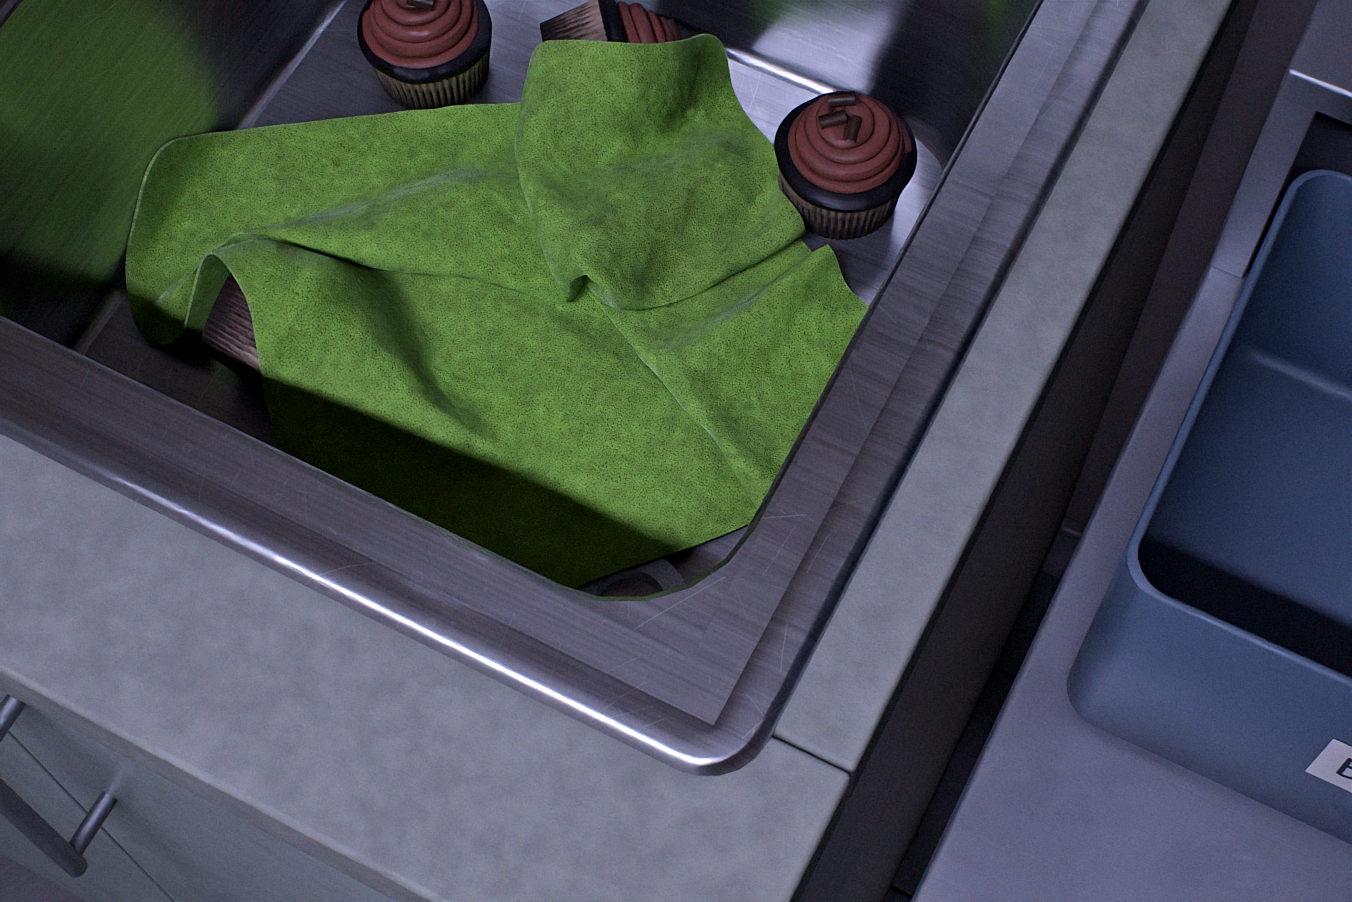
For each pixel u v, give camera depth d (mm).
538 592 661
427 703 646
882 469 678
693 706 642
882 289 715
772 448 867
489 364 886
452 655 652
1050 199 732
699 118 949
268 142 951
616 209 894
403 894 633
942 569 665
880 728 660
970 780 633
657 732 637
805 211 910
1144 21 768
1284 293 663
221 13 910
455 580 663
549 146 905
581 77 903
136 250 915
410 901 638
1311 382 691
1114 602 566
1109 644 583
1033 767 634
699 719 640
